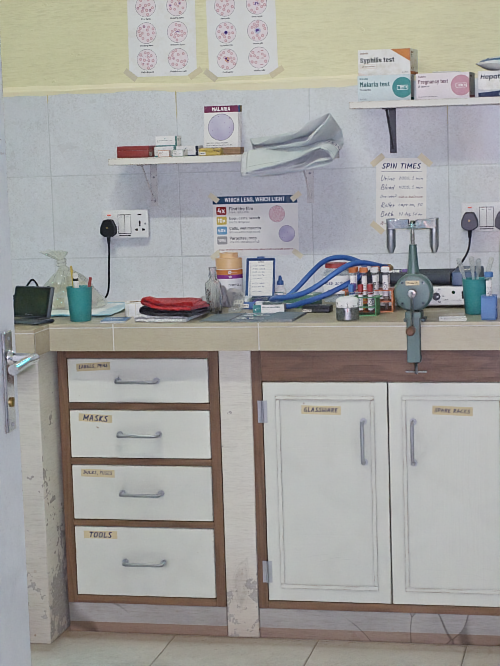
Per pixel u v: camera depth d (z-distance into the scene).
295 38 4.819
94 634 4.587
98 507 4.557
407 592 4.398
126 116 4.948
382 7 4.754
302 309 4.554
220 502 4.479
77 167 5.001
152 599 4.557
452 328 4.233
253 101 4.859
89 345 4.451
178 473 4.495
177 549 4.523
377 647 4.392
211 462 4.471
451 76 4.574
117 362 4.493
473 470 4.318
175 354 4.455
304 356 4.378
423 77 4.595
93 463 4.545
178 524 4.514
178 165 4.933
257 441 4.435
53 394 4.538
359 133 4.803
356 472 4.387
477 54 4.711
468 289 4.367
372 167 4.807
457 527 4.346
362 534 4.405
